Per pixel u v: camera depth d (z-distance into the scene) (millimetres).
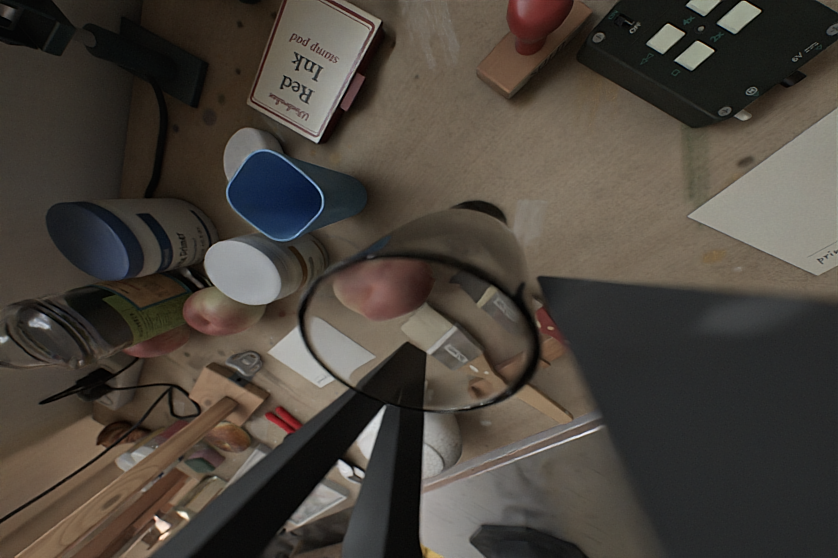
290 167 208
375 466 72
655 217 212
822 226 189
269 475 54
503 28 188
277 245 250
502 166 224
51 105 258
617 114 192
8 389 474
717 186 195
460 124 219
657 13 150
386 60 213
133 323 294
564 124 202
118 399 565
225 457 629
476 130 218
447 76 208
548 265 250
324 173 199
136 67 231
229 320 305
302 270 264
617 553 462
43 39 186
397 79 217
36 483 823
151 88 275
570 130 202
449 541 596
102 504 311
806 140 173
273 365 426
